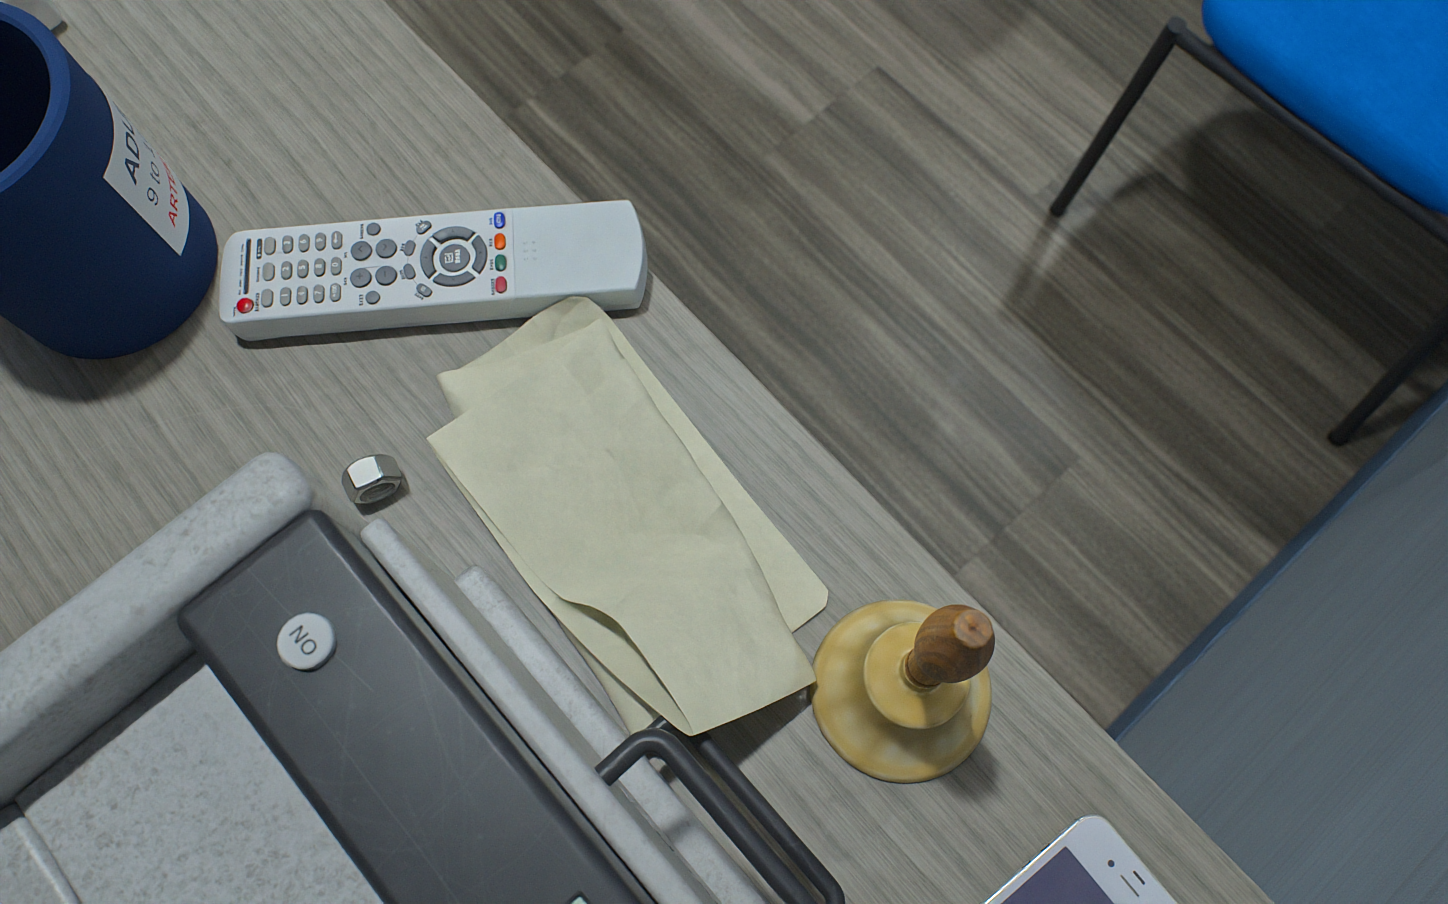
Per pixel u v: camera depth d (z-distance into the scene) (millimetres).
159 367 565
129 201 500
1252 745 864
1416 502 1095
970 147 1643
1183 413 1503
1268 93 1196
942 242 1593
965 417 1506
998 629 516
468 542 533
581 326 560
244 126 611
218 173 602
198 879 331
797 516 535
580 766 342
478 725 312
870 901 479
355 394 559
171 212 534
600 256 554
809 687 509
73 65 466
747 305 1565
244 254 556
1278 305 1553
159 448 551
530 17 1730
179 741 344
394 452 549
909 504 1468
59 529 539
